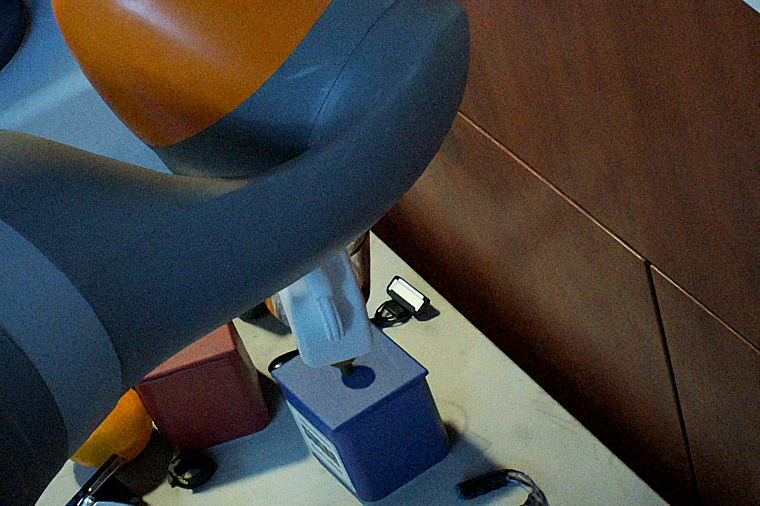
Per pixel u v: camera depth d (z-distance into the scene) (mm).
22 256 652
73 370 659
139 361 697
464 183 1410
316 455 1424
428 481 1396
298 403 1359
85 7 752
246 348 1544
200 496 1437
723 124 973
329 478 1421
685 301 1161
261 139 765
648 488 1341
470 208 1433
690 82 979
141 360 698
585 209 1223
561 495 1356
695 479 1346
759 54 895
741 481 1256
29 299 648
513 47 1169
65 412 660
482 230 1438
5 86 1656
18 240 654
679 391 1263
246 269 715
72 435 670
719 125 978
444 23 769
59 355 653
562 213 1262
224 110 757
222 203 701
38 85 1646
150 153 1717
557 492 1359
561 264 1324
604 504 1340
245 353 1476
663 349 1243
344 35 755
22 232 656
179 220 691
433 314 1522
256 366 1526
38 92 1639
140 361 698
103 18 749
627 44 1021
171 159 802
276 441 1461
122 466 1478
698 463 1313
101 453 1434
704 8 918
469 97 1293
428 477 1399
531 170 1270
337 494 1407
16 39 1685
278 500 1416
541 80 1161
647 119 1055
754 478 1230
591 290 1300
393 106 745
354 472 1362
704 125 994
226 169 787
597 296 1296
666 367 1257
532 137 1232
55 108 1641
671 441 1335
